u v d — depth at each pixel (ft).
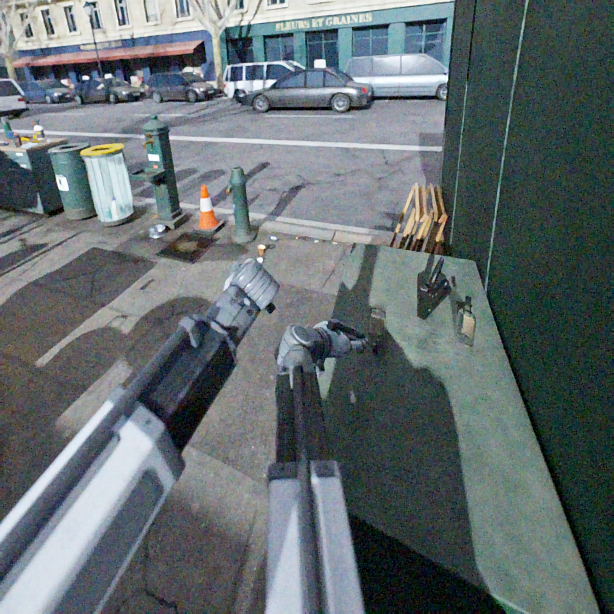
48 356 6.559
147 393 1.225
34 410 5.582
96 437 1.031
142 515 1.064
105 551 0.965
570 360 1.788
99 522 0.943
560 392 1.894
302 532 1.026
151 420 1.116
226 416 5.204
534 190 2.288
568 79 1.905
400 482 1.949
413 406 2.326
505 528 1.783
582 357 1.681
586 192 1.668
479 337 2.837
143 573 3.812
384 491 1.915
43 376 6.151
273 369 5.915
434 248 6.725
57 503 0.981
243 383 5.699
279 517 1.133
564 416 1.858
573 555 1.704
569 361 1.798
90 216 12.521
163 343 6.626
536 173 2.268
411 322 3.024
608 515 1.526
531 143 2.380
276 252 9.511
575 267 1.745
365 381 2.511
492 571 1.657
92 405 5.552
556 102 2.032
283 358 1.929
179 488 4.430
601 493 1.569
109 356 6.429
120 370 6.118
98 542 0.942
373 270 3.781
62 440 5.108
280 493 1.197
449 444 2.112
